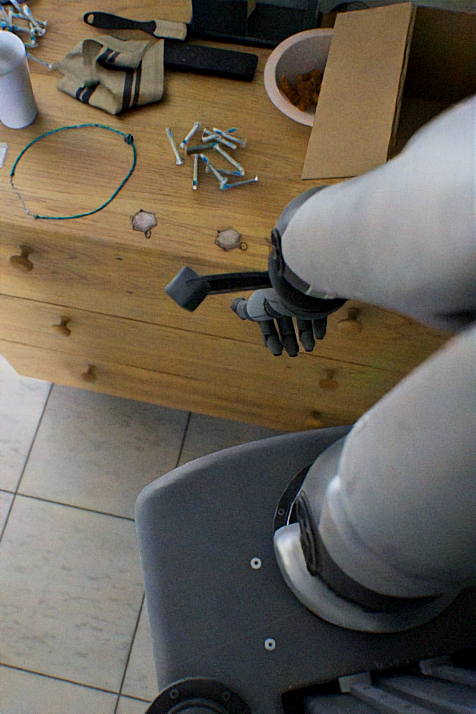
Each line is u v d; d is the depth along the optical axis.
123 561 1.475
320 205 0.357
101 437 1.581
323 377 1.154
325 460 0.429
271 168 0.909
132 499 1.525
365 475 0.290
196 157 0.907
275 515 0.544
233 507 0.548
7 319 1.235
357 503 0.312
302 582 0.466
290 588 0.523
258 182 0.889
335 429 0.574
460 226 0.158
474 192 0.151
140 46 0.977
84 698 1.375
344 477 0.325
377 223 0.233
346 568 0.381
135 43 0.983
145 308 1.052
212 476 0.558
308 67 0.943
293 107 0.871
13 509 1.522
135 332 1.154
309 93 0.906
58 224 0.882
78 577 1.464
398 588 0.345
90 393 1.622
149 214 0.883
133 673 1.391
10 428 1.593
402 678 0.493
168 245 0.867
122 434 1.582
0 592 1.455
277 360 1.129
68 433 1.586
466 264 0.161
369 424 0.290
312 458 0.562
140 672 1.391
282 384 1.230
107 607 1.440
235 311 0.669
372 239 0.241
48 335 1.266
